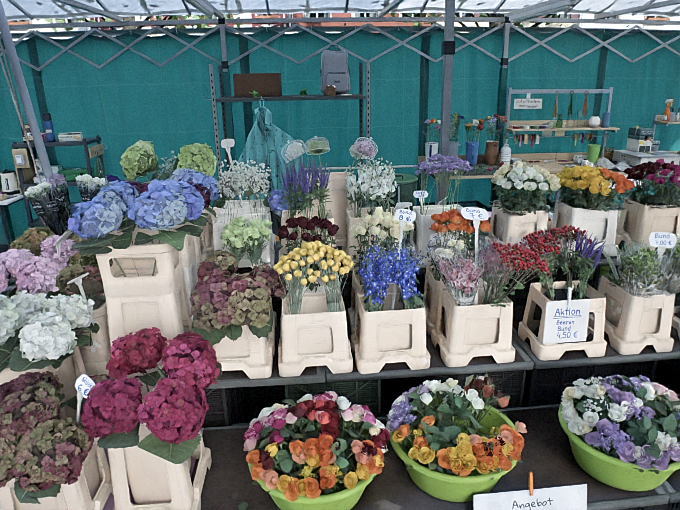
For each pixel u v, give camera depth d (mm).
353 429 1687
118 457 1502
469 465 1507
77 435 1439
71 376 1910
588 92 5134
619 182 2439
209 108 5195
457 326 2046
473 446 1555
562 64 5322
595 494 1675
